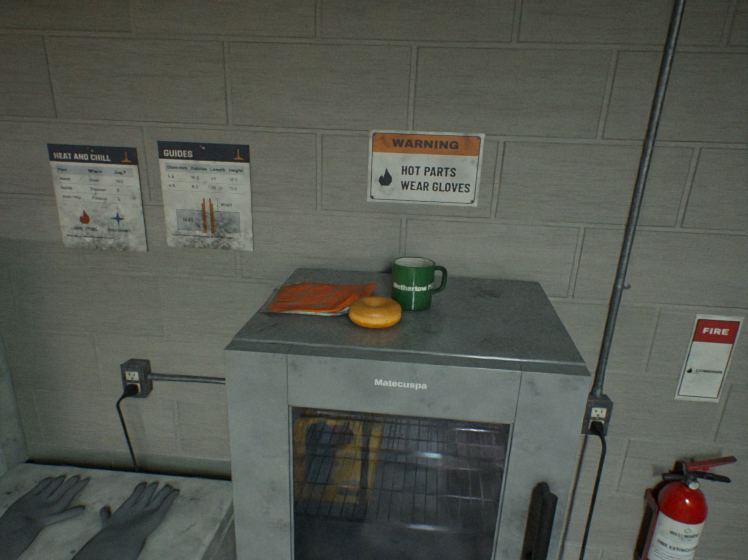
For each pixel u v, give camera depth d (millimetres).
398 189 1292
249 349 874
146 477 1483
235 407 907
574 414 848
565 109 1198
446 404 865
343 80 1222
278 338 913
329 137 1269
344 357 857
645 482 1511
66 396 1606
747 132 1178
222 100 1265
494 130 1228
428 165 1266
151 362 1535
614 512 1555
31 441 1683
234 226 1361
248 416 911
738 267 1280
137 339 1517
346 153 1278
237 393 897
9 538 1222
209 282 1430
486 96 1205
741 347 1348
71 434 1654
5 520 1274
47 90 1297
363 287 1153
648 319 1346
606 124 1200
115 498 1402
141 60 1252
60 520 1324
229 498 1416
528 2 1134
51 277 1473
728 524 1530
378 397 873
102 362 1551
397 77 1209
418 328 975
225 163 1310
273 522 986
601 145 1217
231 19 1202
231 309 1452
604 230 1280
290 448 930
